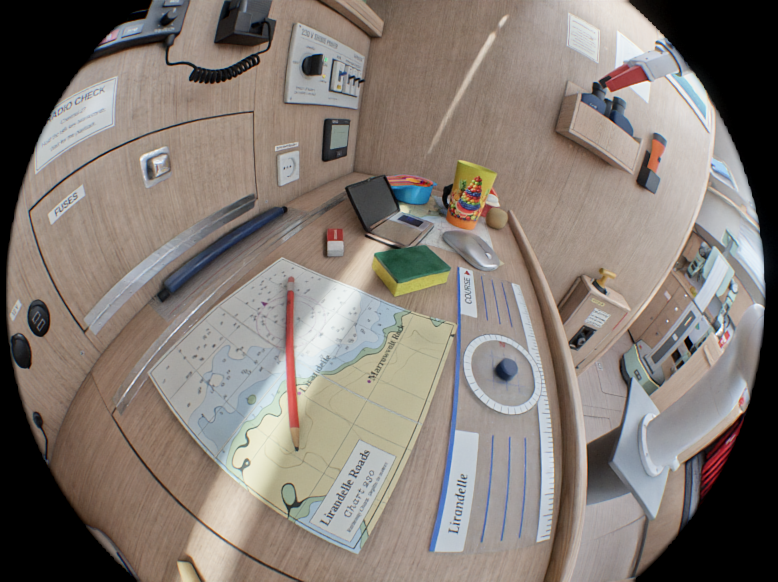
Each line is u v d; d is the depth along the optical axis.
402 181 0.464
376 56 0.412
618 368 1.238
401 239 0.341
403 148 0.581
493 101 0.419
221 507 0.081
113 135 0.067
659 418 0.139
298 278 0.251
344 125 0.473
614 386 1.103
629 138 0.248
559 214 0.539
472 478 0.124
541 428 0.154
